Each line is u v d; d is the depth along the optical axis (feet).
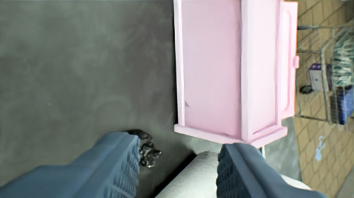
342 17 10.943
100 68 0.748
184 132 0.913
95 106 0.752
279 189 0.213
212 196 0.836
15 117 0.633
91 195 0.186
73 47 0.697
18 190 0.182
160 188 0.935
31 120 0.655
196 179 0.882
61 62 0.682
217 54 0.809
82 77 0.720
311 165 10.739
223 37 0.789
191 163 0.963
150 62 0.851
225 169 0.308
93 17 0.721
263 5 0.775
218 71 0.814
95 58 0.736
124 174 0.280
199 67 0.857
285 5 0.866
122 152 0.276
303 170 10.350
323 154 11.340
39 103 0.661
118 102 0.795
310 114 10.223
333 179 12.270
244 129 0.774
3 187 0.187
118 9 0.763
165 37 0.877
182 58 0.896
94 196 0.187
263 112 0.823
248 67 0.742
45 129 0.677
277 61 0.838
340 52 7.266
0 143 0.622
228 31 0.776
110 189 0.226
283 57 0.903
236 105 0.791
